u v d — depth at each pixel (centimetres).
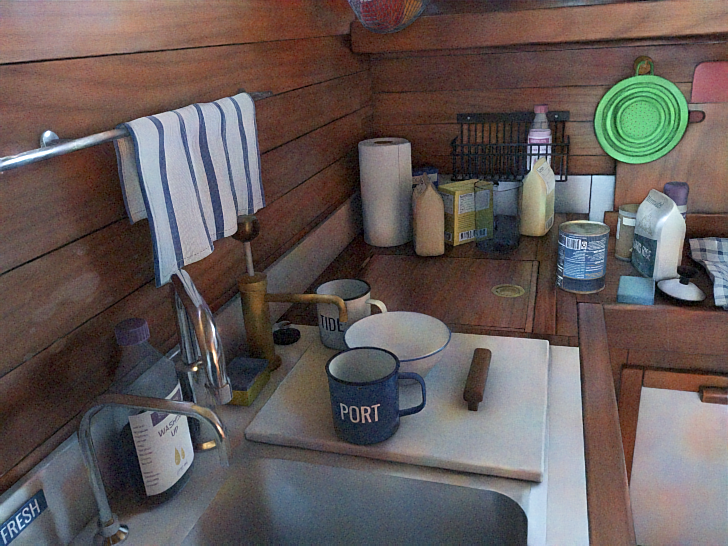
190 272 84.8
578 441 73.7
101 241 67.7
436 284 120.8
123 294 71.6
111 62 67.7
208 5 85.7
